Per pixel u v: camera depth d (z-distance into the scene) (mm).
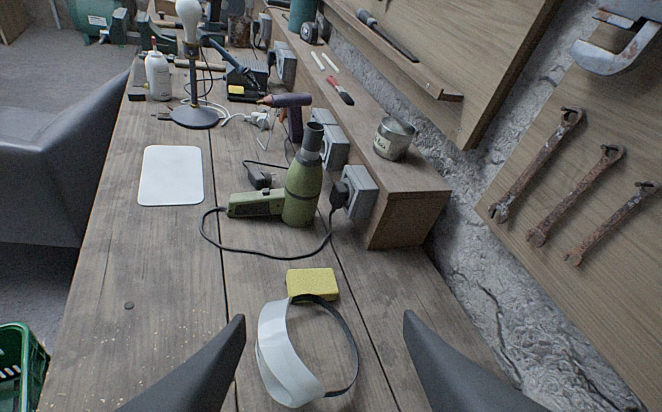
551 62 503
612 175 401
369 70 1023
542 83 523
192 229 650
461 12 606
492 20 544
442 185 670
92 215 620
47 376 419
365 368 524
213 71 1237
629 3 341
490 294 633
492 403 68
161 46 1184
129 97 939
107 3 2975
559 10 493
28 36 2984
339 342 546
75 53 2950
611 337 411
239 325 111
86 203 1176
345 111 831
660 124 357
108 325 481
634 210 382
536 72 528
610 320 411
